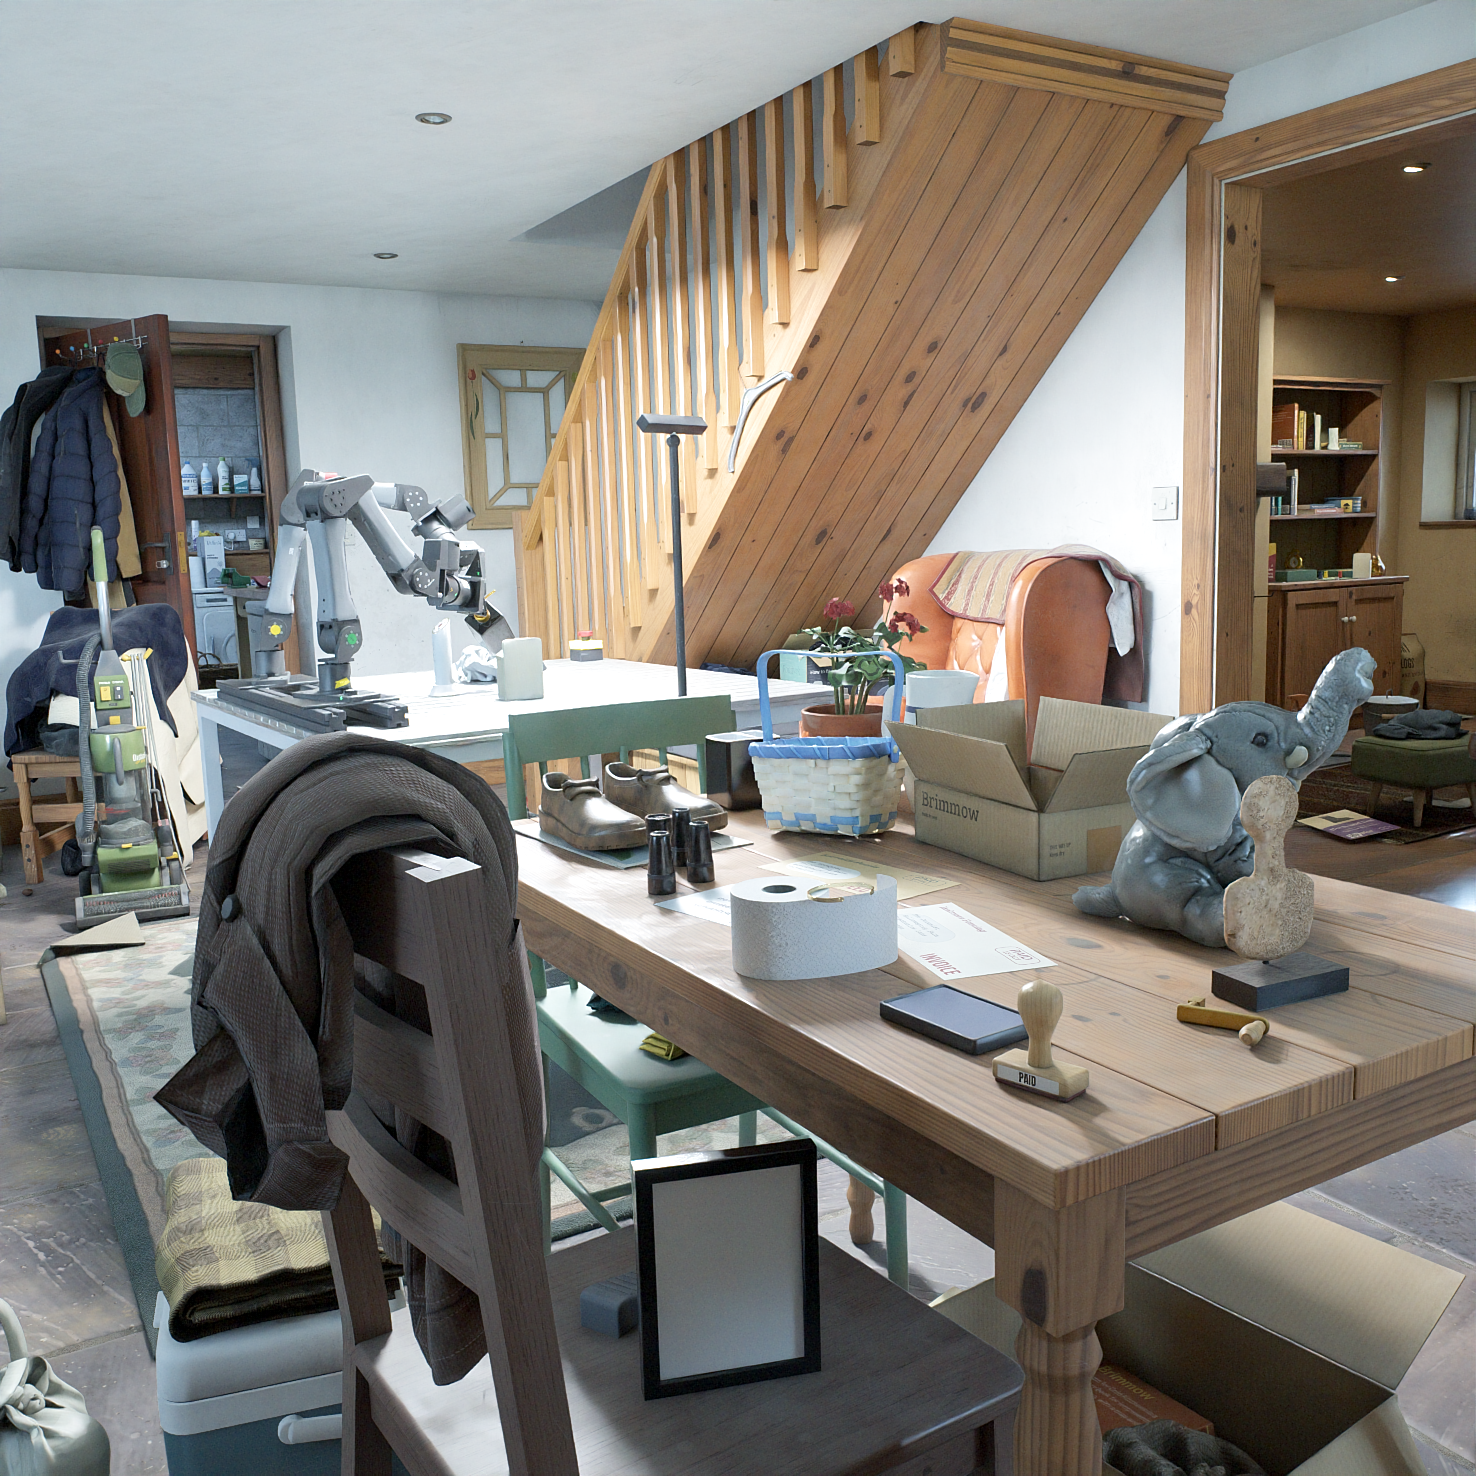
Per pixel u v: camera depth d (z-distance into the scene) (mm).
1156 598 3786
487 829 961
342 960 855
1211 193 3474
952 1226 2264
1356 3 2939
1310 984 1109
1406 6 2964
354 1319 1183
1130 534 3844
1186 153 3514
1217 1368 1570
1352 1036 1033
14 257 5049
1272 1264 1573
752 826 1833
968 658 4063
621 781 1835
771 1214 1105
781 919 1197
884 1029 1079
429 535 3067
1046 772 1756
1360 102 3088
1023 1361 951
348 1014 870
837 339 3612
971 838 1611
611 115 3586
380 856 859
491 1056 817
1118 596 3778
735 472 3935
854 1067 1017
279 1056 867
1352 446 7317
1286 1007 1098
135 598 5429
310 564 5935
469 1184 834
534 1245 847
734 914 1224
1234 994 1108
